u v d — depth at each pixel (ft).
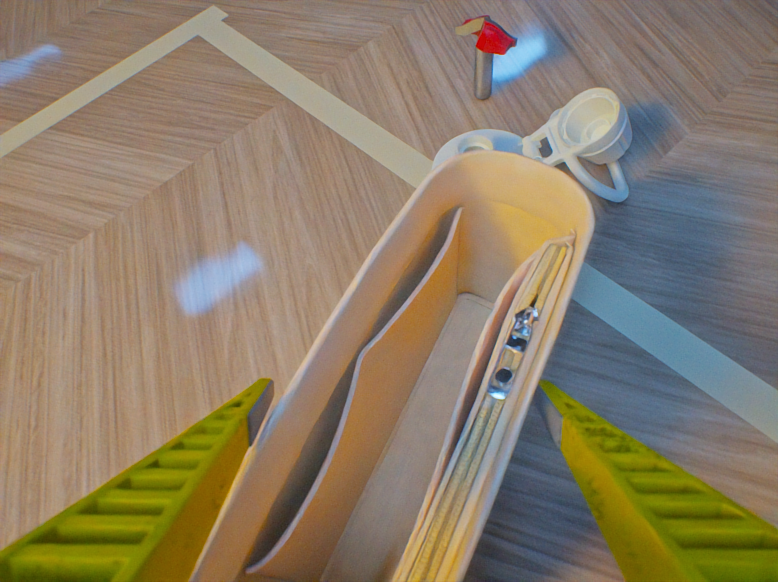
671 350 0.954
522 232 0.813
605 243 1.078
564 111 1.089
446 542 0.520
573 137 1.102
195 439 0.470
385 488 0.881
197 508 0.394
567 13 1.444
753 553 0.323
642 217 1.100
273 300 1.089
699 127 1.202
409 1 1.540
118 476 0.407
